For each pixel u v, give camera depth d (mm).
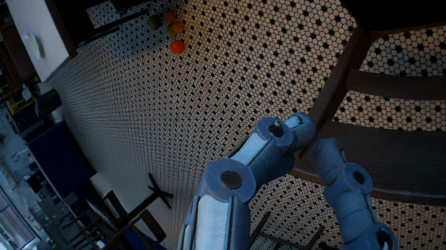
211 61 1519
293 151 120
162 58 1805
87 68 2813
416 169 247
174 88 1901
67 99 4111
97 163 4968
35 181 4881
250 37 1257
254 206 2045
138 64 2050
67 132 5533
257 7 1140
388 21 450
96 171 5485
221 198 84
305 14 1013
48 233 6595
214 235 77
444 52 715
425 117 879
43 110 4268
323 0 930
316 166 138
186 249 78
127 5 976
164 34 1655
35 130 6241
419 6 391
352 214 113
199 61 1583
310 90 1198
